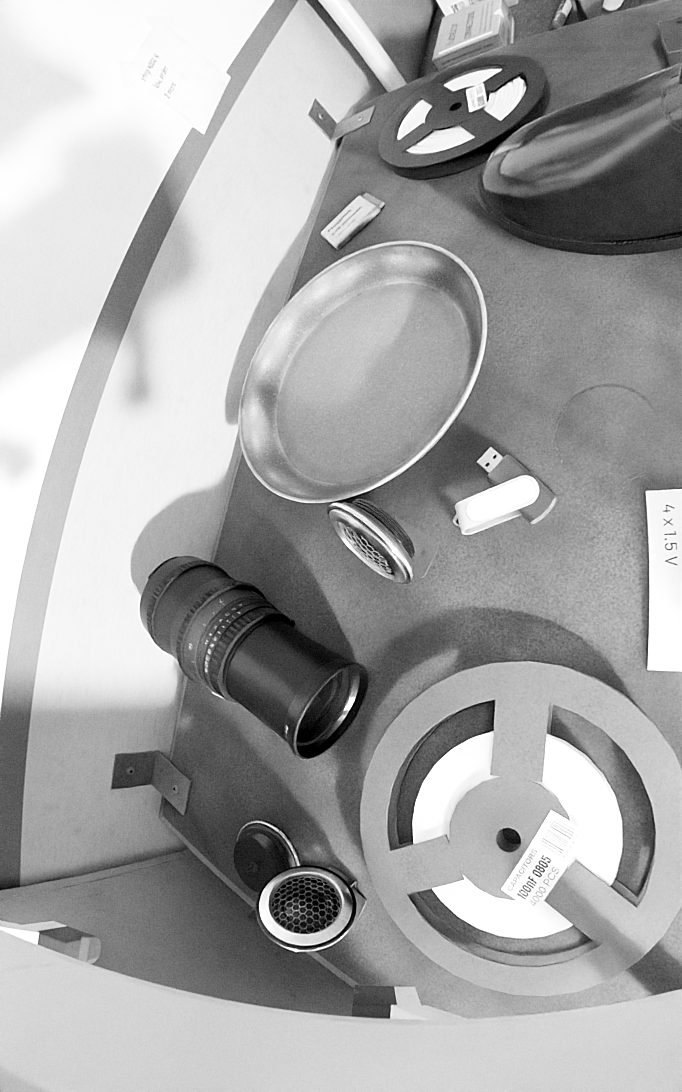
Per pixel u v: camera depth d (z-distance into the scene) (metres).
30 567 0.291
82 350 0.288
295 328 0.353
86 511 0.317
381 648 0.271
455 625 0.244
